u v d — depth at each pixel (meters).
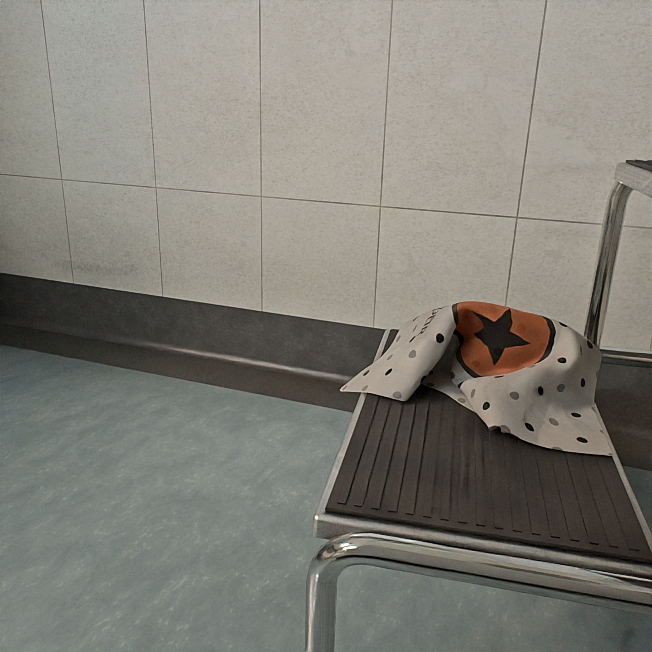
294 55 0.925
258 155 0.993
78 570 0.624
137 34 1.002
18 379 1.037
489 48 0.833
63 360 1.117
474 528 0.387
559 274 0.889
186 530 0.685
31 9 1.055
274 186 1.000
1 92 1.128
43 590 0.598
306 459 0.828
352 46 0.893
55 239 1.189
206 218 1.061
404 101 0.891
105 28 1.019
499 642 0.555
